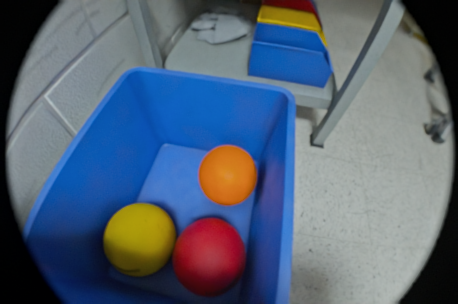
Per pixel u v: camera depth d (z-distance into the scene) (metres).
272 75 0.664
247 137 0.636
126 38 0.540
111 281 0.474
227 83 0.493
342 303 0.485
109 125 0.465
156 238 0.428
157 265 0.433
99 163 0.448
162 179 0.673
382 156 0.759
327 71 0.607
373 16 1.642
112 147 0.486
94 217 0.447
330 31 1.347
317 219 0.618
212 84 0.504
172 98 0.568
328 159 0.743
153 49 0.569
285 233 0.301
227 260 0.398
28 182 0.322
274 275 0.285
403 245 0.567
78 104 0.424
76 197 0.389
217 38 0.781
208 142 0.697
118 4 0.469
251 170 0.534
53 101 0.356
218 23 0.821
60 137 0.390
